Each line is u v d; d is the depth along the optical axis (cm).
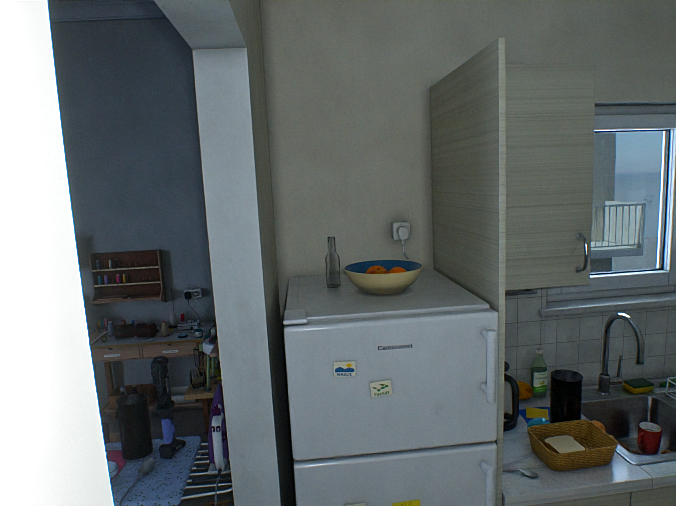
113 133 345.4
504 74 112.5
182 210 358.2
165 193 355.2
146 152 349.5
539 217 145.8
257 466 118.6
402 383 118.2
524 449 150.3
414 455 121.7
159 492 137.2
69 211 19.5
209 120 105.1
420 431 120.6
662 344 193.5
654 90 178.0
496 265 121.1
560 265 148.8
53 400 17.3
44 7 18.1
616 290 197.0
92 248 356.3
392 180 174.0
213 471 146.8
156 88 343.5
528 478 135.6
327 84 166.8
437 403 119.9
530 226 146.0
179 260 363.6
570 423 152.7
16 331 15.3
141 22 335.7
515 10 168.8
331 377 116.2
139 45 338.0
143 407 153.9
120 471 148.4
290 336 113.7
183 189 356.0
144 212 355.9
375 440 119.9
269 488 119.8
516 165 142.7
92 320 364.3
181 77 343.9
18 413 15.1
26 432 15.4
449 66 169.7
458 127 142.9
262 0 160.7
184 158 352.7
